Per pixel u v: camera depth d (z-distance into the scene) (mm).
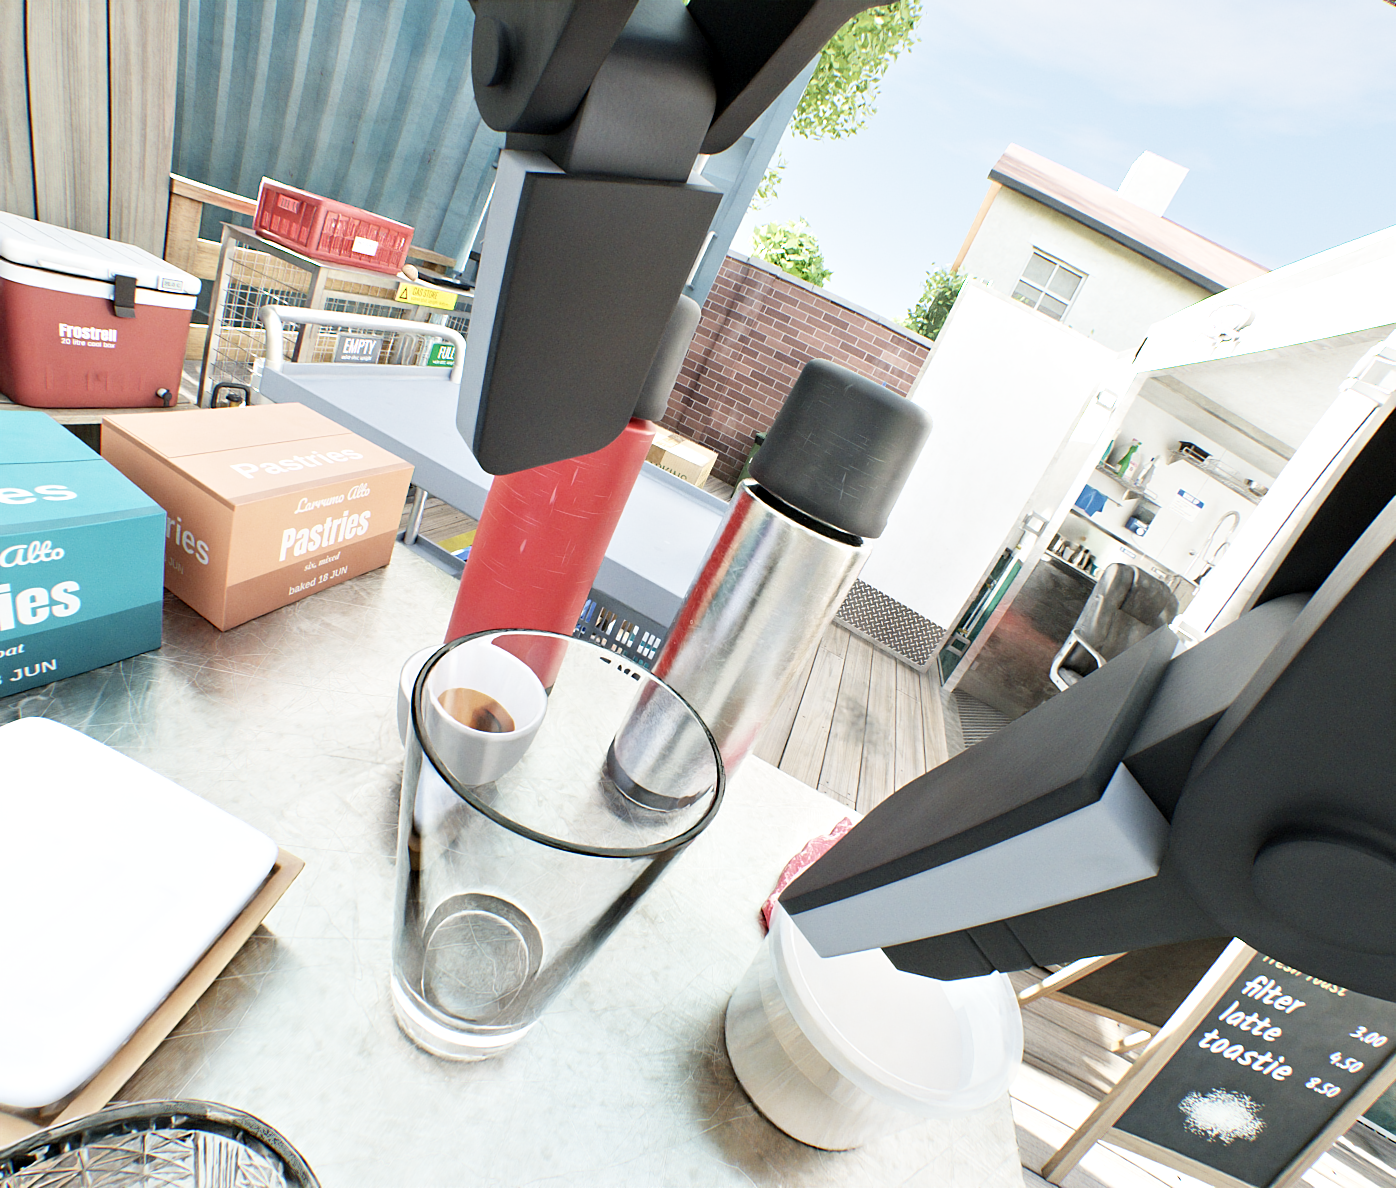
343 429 440
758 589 298
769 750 2083
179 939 152
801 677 2680
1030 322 2694
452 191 2558
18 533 204
